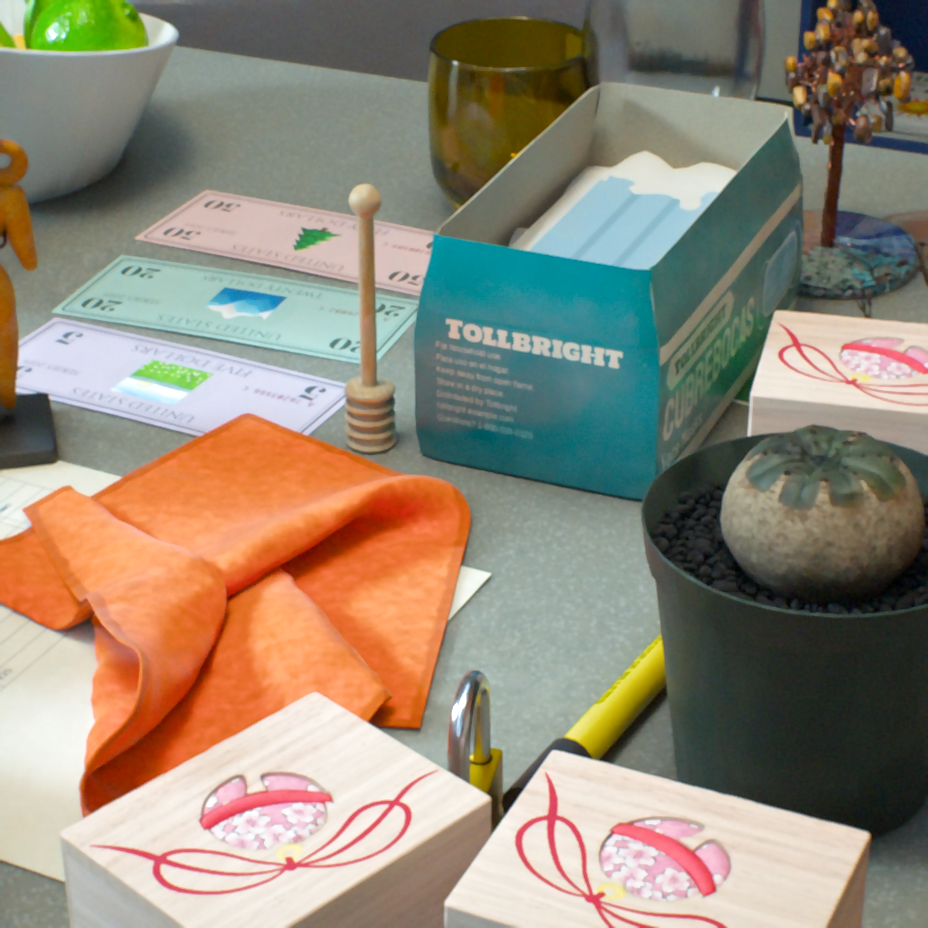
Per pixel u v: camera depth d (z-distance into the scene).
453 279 0.866
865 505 0.657
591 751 0.720
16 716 0.756
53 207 1.131
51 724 0.752
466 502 0.866
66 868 0.604
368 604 0.811
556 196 1.002
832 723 0.665
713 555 0.694
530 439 0.881
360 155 1.188
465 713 0.656
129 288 1.047
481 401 0.883
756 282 0.943
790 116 0.976
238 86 1.280
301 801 0.611
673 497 0.716
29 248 0.881
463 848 0.610
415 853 0.595
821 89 0.994
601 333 0.848
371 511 0.850
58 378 0.969
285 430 0.925
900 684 0.661
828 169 1.041
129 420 0.937
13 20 1.222
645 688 0.750
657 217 0.970
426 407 0.895
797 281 1.008
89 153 1.129
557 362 0.860
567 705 0.761
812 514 0.656
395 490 0.849
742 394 0.951
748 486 0.671
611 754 0.737
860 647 0.645
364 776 0.620
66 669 0.780
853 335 0.852
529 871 0.585
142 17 1.195
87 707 0.760
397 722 0.750
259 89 1.275
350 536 0.852
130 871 0.586
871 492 0.659
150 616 0.764
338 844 0.595
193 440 0.918
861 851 0.592
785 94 3.687
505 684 0.772
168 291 1.043
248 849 0.593
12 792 0.721
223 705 0.755
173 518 0.864
